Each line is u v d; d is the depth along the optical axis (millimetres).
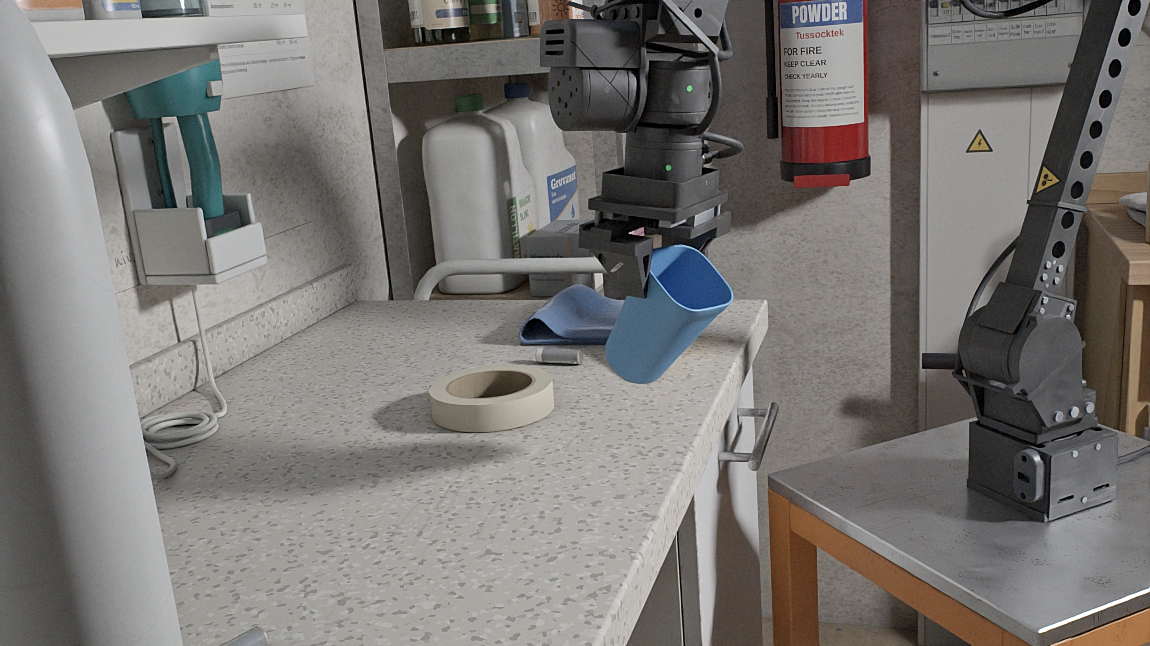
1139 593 860
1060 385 968
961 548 950
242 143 1248
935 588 924
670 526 795
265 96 1292
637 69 748
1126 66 958
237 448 962
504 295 1603
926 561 933
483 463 884
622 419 955
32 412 98
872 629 2198
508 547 737
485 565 715
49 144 96
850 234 2007
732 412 1194
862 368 2069
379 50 1496
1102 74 948
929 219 1897
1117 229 1656
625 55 739
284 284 1332
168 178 1088
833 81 1783
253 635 626
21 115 94
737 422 1227
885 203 1974
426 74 1488
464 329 1285
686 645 1039
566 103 754
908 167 1946
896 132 1935
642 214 764
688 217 772
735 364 1083
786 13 1794
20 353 96
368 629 650
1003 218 1862
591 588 675
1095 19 960
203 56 831
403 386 1094
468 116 1599
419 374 1129
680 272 848
